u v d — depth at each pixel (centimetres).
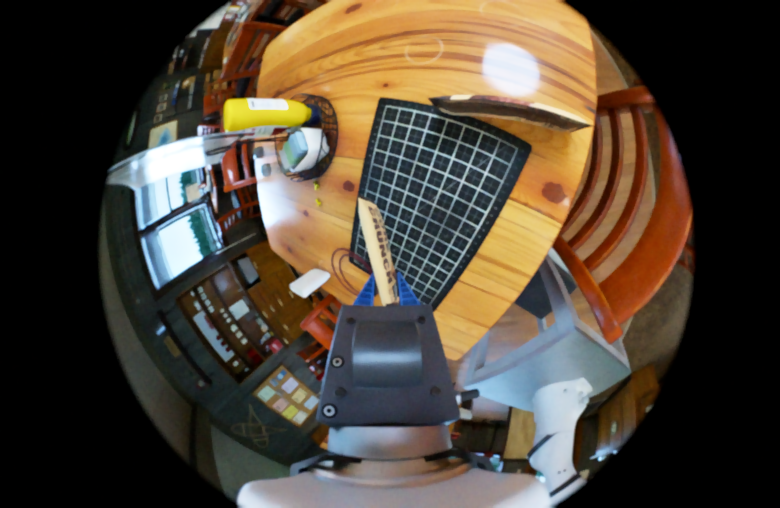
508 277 24.7
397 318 11.8
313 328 70.7
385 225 31.4
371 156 26.3
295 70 22.5
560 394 19.8
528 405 31.6
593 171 18.9
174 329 84.5
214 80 91.0
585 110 7.9
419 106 19.1
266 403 159.7
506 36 7.5
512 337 114.0
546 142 13.8
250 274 178.1
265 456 93.7
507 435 97.4
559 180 15.0
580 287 18.5
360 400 6.5
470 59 12.4
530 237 20.4
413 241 30.2
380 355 7.5
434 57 14.1
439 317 36.1
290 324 211.9
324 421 5.2
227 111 11.0
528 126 14.1
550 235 18.6
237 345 163.8
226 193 187.9
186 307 111.7
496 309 28.3
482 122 16.6
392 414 5.9
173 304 94.0
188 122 94.3
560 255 25.7
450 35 10.8
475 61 12.3
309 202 39.6
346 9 10.3
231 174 55.8
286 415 174.7
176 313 95.0
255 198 225.2
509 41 7.9
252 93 125.0
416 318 11.8
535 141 14.5
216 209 161.0
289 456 126.9
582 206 23.4
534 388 27.3
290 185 40.7
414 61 15.5
